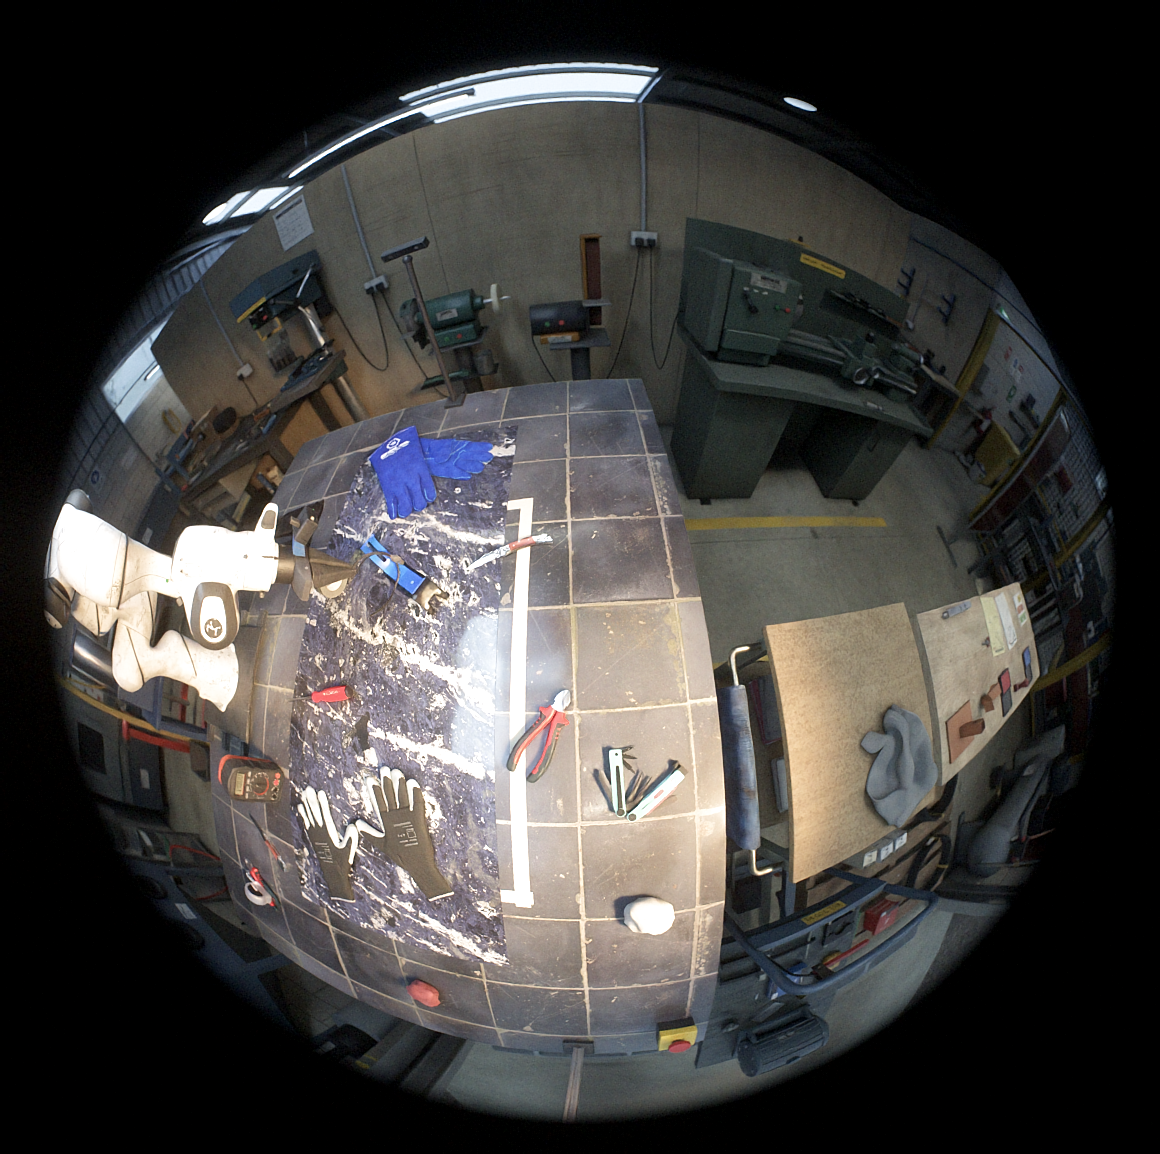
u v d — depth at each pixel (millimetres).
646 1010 229
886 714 446
